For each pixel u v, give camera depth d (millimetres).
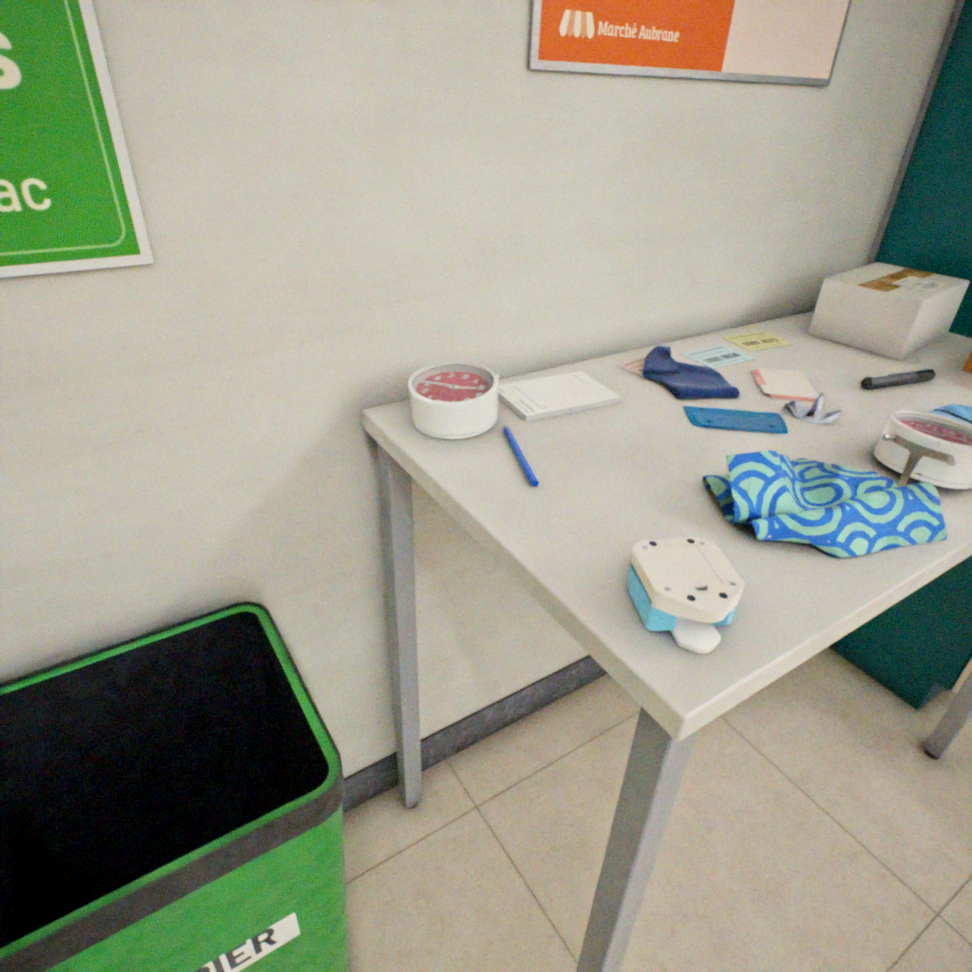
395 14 661
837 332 1127
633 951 1089
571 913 1134
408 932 1100
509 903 1144
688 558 527
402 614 996
